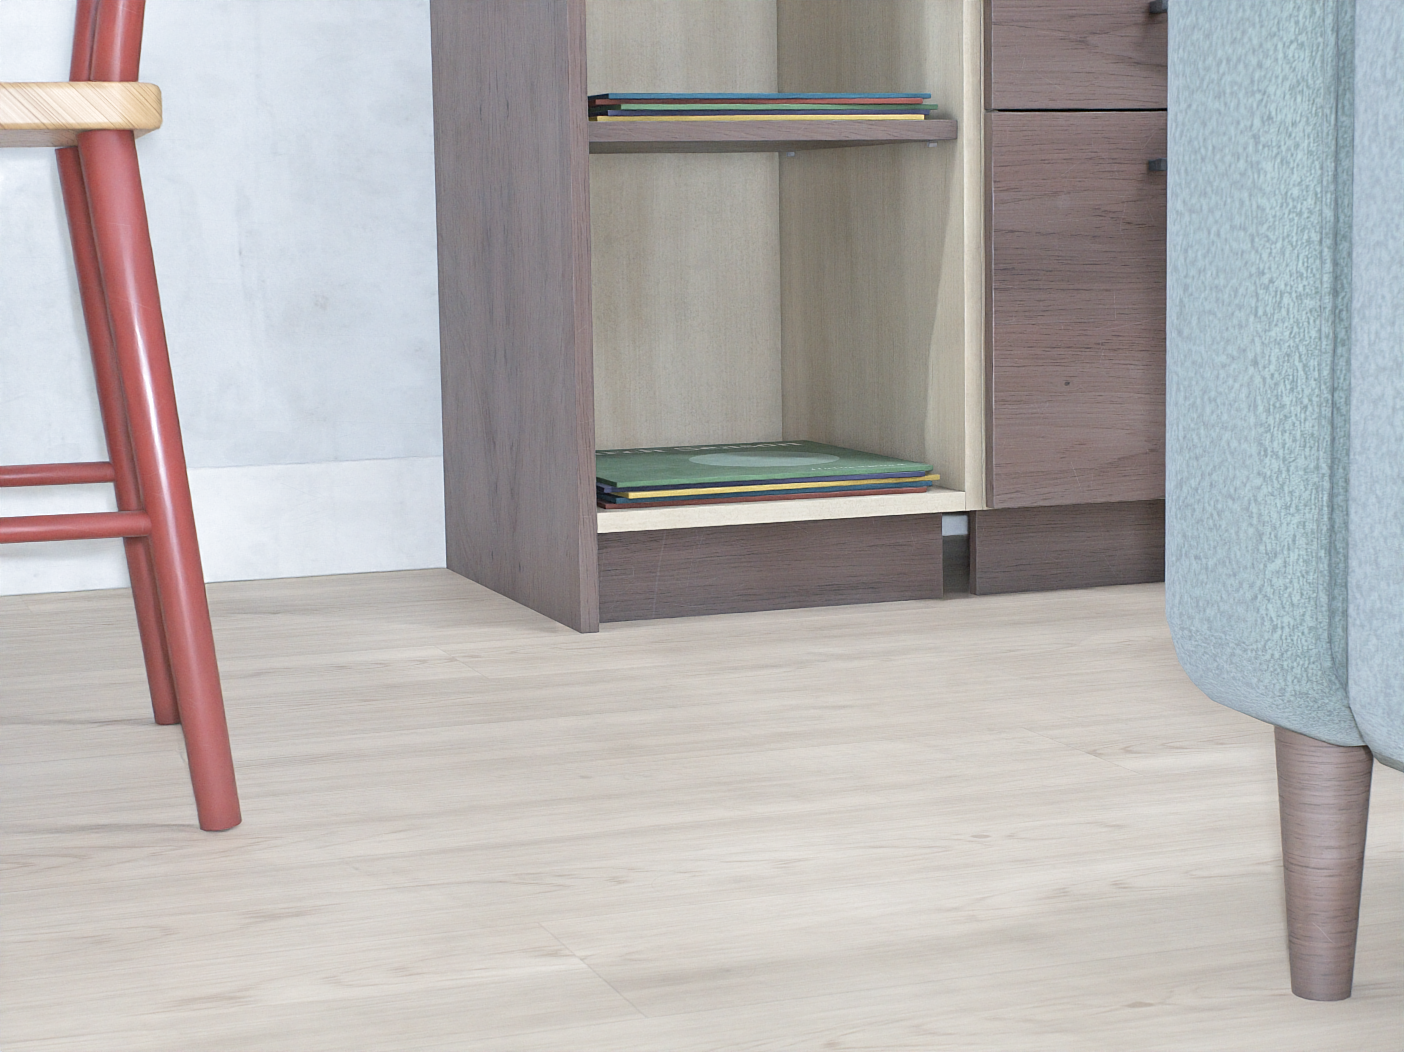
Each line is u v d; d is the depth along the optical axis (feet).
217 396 8.835
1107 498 8.140
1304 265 3.638
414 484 9.059
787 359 9.356
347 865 4.967
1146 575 8.482
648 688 6.760
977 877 4.800
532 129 7.824
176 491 5.173
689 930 4.478
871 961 4.276
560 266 7.637
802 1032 3.913
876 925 4.490
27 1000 4.139
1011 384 7.981
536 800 5.491
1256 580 3.752
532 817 5.337
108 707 6.622
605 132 7.556
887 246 8.482
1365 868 4.818
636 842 5.110
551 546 7.891
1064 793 5.473
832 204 8.889
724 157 9.252
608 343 9.178
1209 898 4.628
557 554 7.836
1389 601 3.490
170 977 4.252
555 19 7.542
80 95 5.026
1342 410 3.643
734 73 9.230
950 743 6.003
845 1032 3.909
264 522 8.891
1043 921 4.497
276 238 8.845
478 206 8.447
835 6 8.767
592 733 6.188
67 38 8.537
